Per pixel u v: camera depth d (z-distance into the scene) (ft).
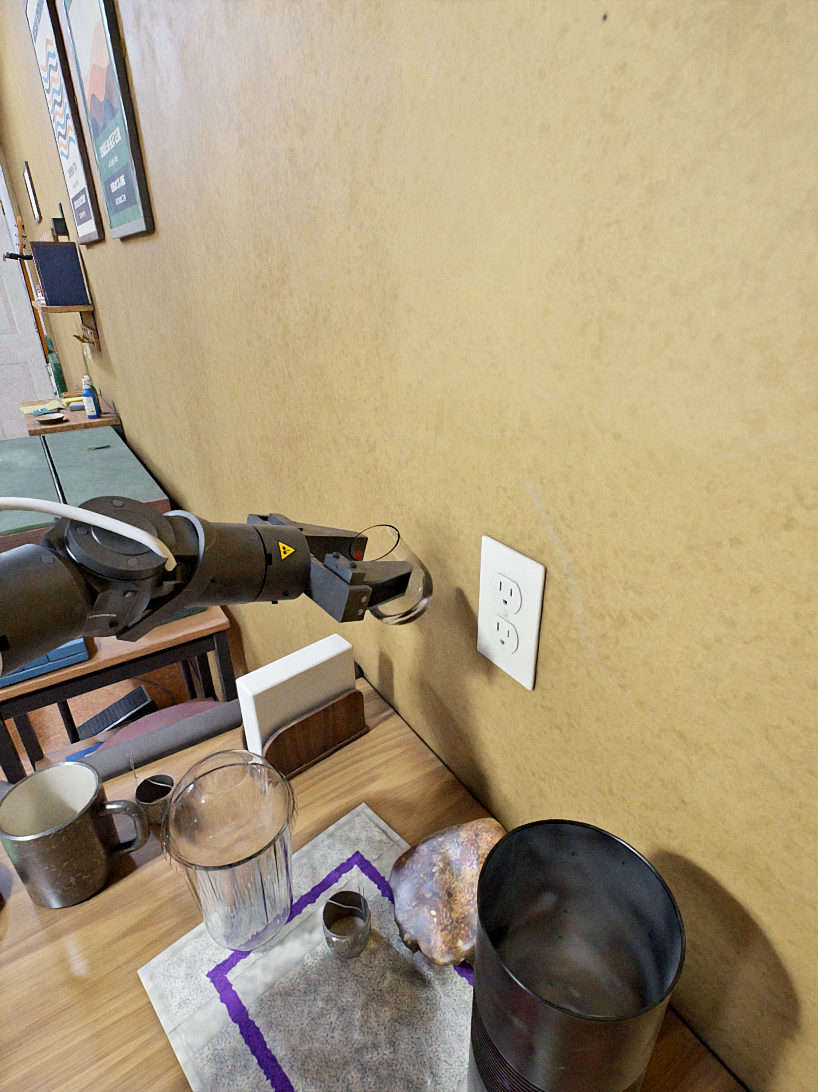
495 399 1.402
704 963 1.293
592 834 1.101
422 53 1.315
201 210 2.843
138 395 5.847
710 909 1.239
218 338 3.135
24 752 6.251
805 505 0.880
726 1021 1.282
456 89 1.257
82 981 1.481
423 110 1.359
